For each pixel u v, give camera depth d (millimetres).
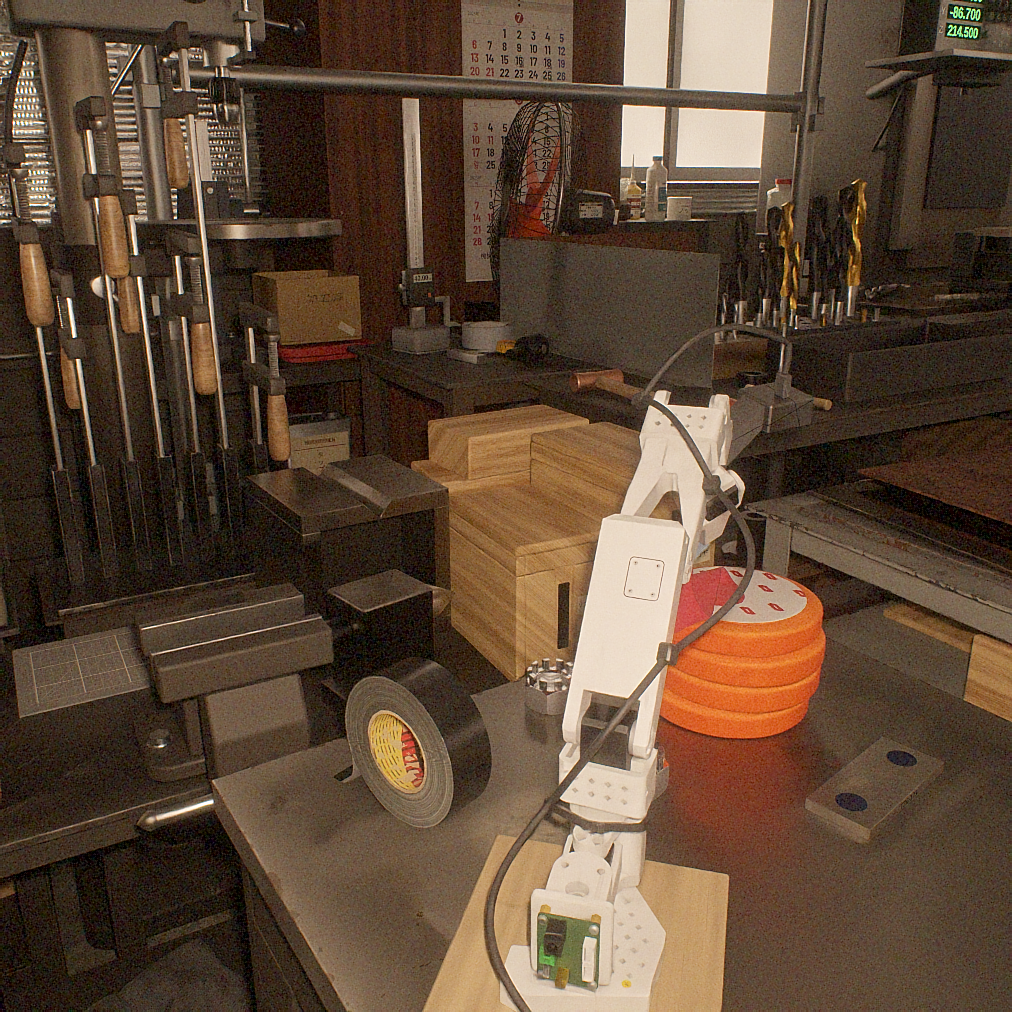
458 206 2629
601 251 1756
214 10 1452
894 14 2773
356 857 663
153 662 807
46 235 2703
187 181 1378
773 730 803
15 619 1230
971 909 611
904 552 1045
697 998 526
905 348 1479
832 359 1453
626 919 563
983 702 1046
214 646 827
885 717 834
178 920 1703
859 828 680
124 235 1116
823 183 3096
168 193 1808
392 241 2564
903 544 1050
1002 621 941
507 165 2431
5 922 1446
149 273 1555
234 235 1466
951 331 1720
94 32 1418
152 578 1335
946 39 2242
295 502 1129
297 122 2581
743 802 720
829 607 1739
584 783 554
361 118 2433
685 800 722
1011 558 985
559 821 699
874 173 2918
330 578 1224
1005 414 1862
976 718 832
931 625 1262
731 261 3949
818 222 1784
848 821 686
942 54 2146
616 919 563
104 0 1379
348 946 584
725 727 799
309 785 743
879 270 2973
